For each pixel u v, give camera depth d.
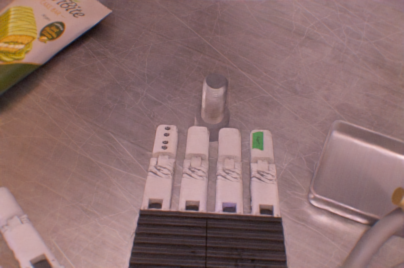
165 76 0.567
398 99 0.563
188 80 0.566
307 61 0.585
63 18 0.566
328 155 0.524
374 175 0.514
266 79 0.570
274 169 0.359
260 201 0.333
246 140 0.531
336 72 0.579
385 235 0.456
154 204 0.331
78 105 0.545
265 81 0.569
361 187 0.507
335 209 0.487
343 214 0.489
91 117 0.538
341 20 0.617
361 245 0.455
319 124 0.544
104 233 0.477
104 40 0.589
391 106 0.559
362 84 0.572
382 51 0.596
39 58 0.552
